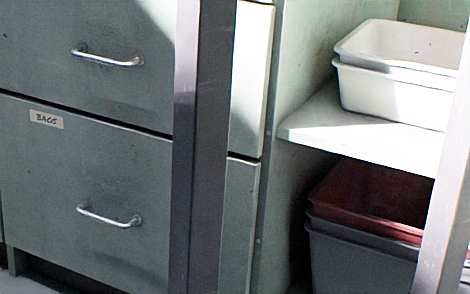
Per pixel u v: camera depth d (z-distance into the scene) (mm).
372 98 1142
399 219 1467
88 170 1357
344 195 1388
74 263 1475
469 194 916
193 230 756
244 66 1104
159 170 1268
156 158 1261
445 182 923
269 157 1161
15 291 1584
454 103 885
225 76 692
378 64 1112
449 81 1067
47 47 1297
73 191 1399
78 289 1580
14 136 1428
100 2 1199
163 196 1285
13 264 1609
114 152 1307
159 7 1144
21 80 1361
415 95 1102
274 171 1190
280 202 1251
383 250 1226
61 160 1385
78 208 1364
